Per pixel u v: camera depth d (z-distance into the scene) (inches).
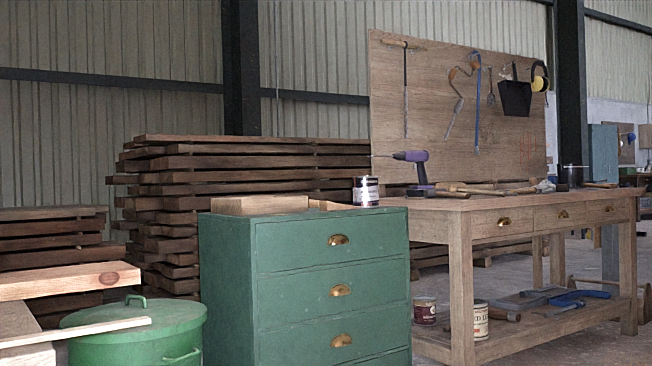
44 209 132.85
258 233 71.15
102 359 62.52
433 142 115.77
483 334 93.65
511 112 126.71
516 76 127.45
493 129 127.42
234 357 75.74
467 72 122.33
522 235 97.72
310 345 75.66
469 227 89.18
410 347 86.66
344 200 179.24
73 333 42.33
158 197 157.54
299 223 74.82
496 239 93.44
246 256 71.67
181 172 147.55
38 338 40.94
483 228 91.47
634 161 438.09
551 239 136.83
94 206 147.35
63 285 59.18
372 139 106.18
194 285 149.17
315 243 76.31
